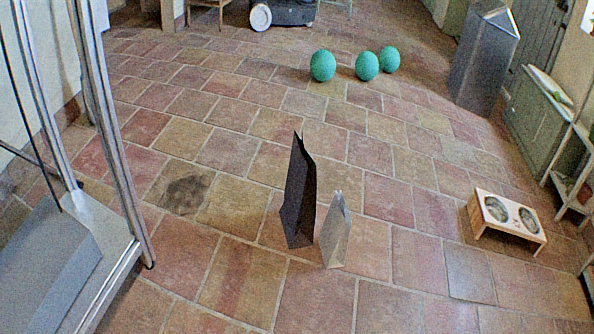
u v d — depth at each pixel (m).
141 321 0.769
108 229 0.784
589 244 1.165
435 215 1.222
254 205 1.137
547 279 1.020
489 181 1.453
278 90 1.747
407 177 1.368
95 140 1.263
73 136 1.262
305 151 0.888
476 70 1.827
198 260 0.944
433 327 0.870
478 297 0.953
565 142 1.283
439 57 2.763
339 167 1.348
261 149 1.363
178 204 1.084
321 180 1.276
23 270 0.525
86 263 0.651
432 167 1.452
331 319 0.870
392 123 1.679
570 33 1.474
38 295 0.501
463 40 1.958
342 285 0.954
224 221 1.067
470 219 1.224
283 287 0.927
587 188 1.216
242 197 1.155
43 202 0.675
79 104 1.361
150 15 2.576
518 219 1.112
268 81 1.812
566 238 1.218
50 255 0.577
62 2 1.052
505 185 1.454
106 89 0.537
